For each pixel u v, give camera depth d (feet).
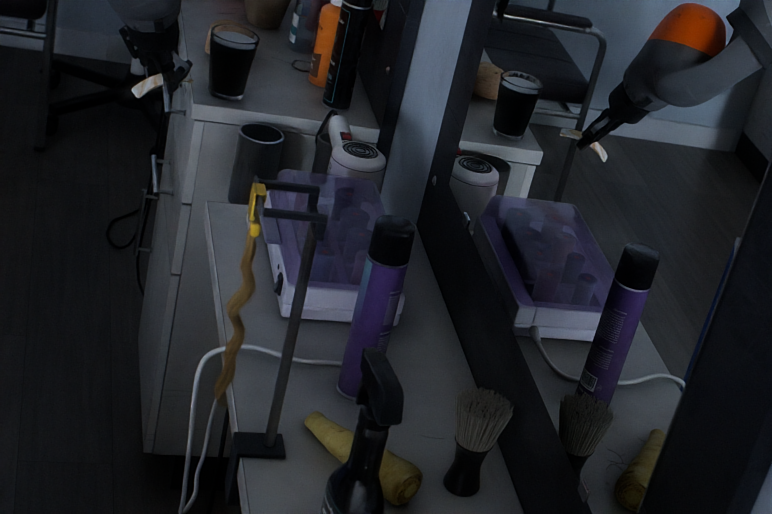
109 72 14.416
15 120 12.938
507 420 5.246
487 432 5.241
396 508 5.253
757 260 3.924
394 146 8.252
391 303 5.570
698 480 4.142
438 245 6.894
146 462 9.354
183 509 6.310
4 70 13.757
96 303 10.779
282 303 6.117
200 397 8.859
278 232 6.355
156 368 8.652
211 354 5.802
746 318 3.955
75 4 14.259
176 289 8.390
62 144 12.804
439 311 6.599
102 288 10.980
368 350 4.734
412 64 8.022
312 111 8.151
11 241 11.179
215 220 6.725
